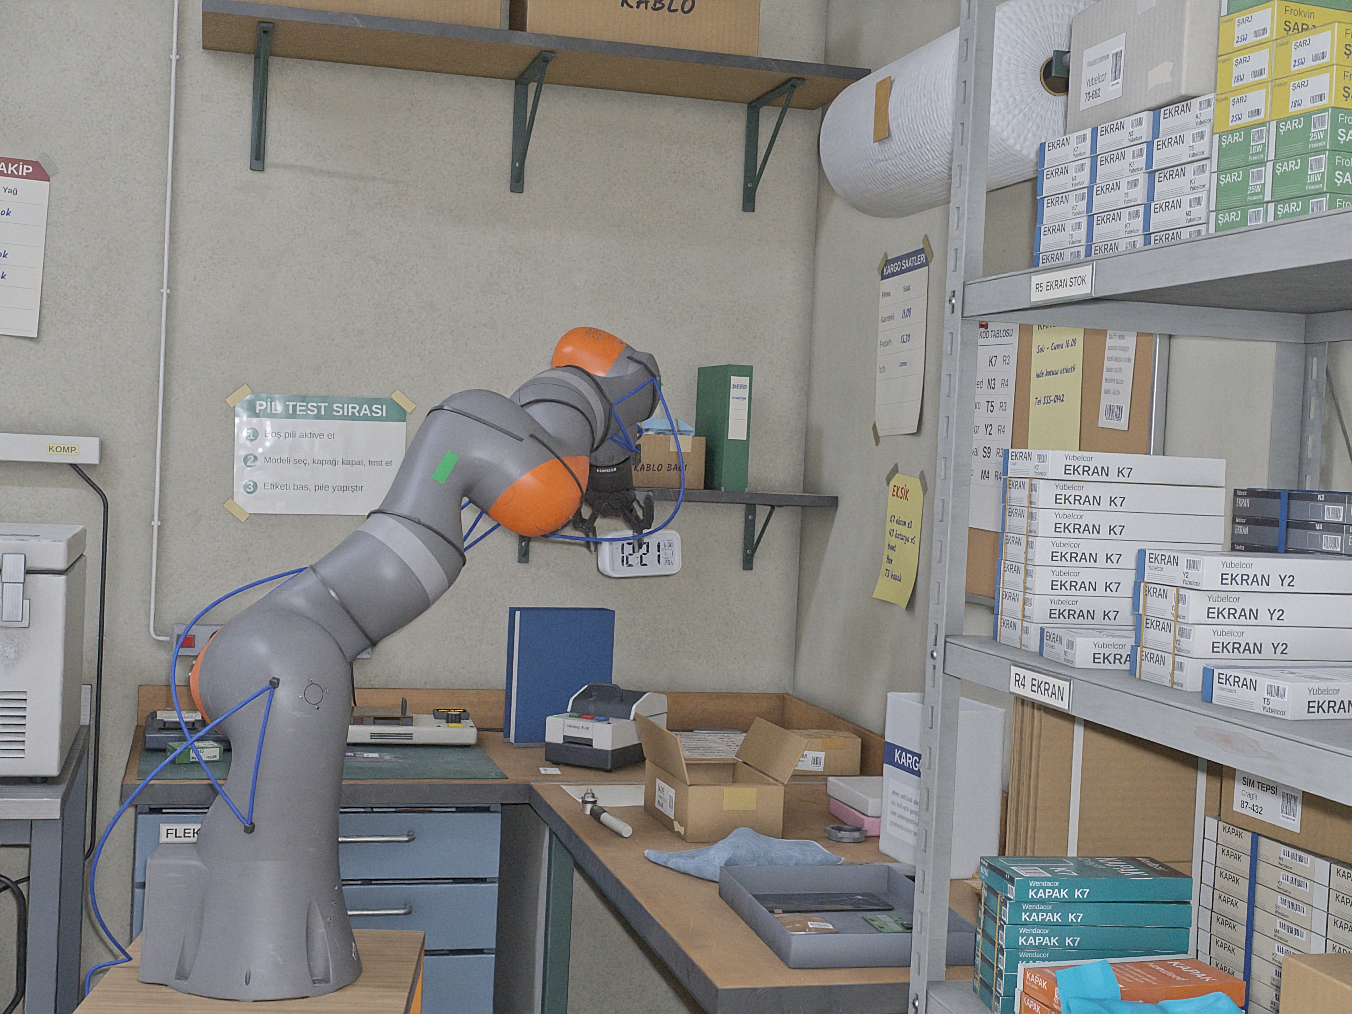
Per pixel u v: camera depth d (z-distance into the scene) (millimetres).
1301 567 1406
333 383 3203
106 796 3133
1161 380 2140
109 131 3091
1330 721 1252
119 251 3103
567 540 3322
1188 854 1895
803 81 3120
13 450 3040
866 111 2451
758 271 3395
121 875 3145
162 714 2955
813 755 2942
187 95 3121
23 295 3064
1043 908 1658
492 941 2778
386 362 3226
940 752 1768
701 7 3051
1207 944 1750
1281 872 1641
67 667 2643
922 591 2846
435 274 3241
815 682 3320
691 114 3350
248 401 3166
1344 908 1550
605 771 2889
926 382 2863
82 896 3079
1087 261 1481
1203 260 1306
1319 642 1412
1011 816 1894
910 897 2079
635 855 2303
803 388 3426
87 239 3089
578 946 3358
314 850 2175
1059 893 1654
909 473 2918
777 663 3435
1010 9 2106
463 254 3253
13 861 3099
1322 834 1590
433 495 2291
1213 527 1668
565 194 3296
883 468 3030
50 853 2512
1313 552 1613
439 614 3268
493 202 3263
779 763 2478
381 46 3031
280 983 2124
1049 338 2419
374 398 3221
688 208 3355
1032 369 2465
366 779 2729
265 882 2142
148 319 3119
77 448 3064
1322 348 1826
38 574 2554
